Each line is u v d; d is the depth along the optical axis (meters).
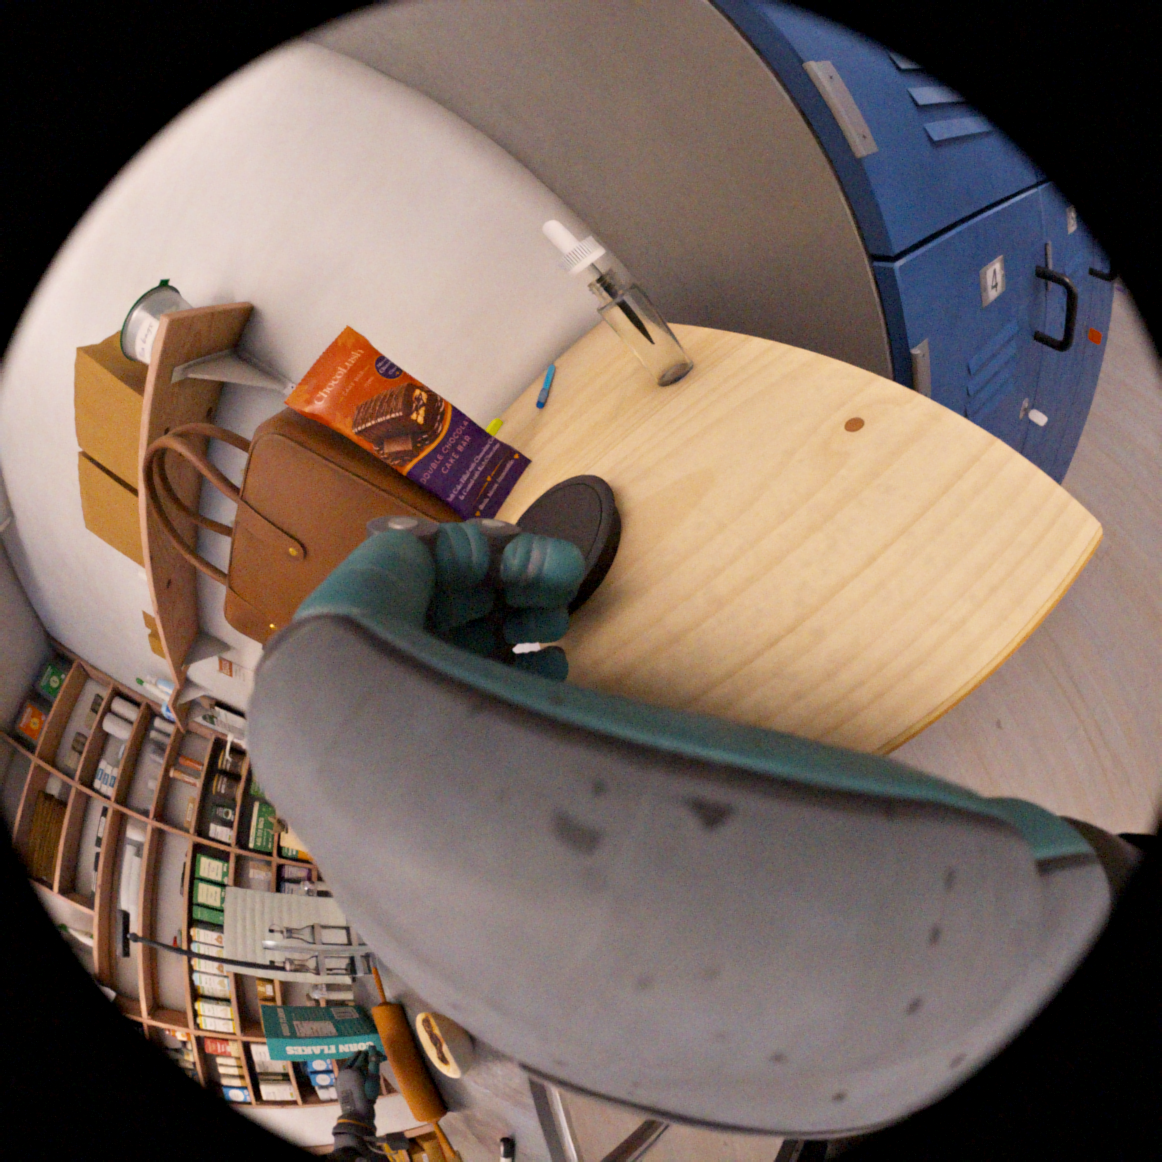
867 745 0.054
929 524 0.059
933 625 0.052
